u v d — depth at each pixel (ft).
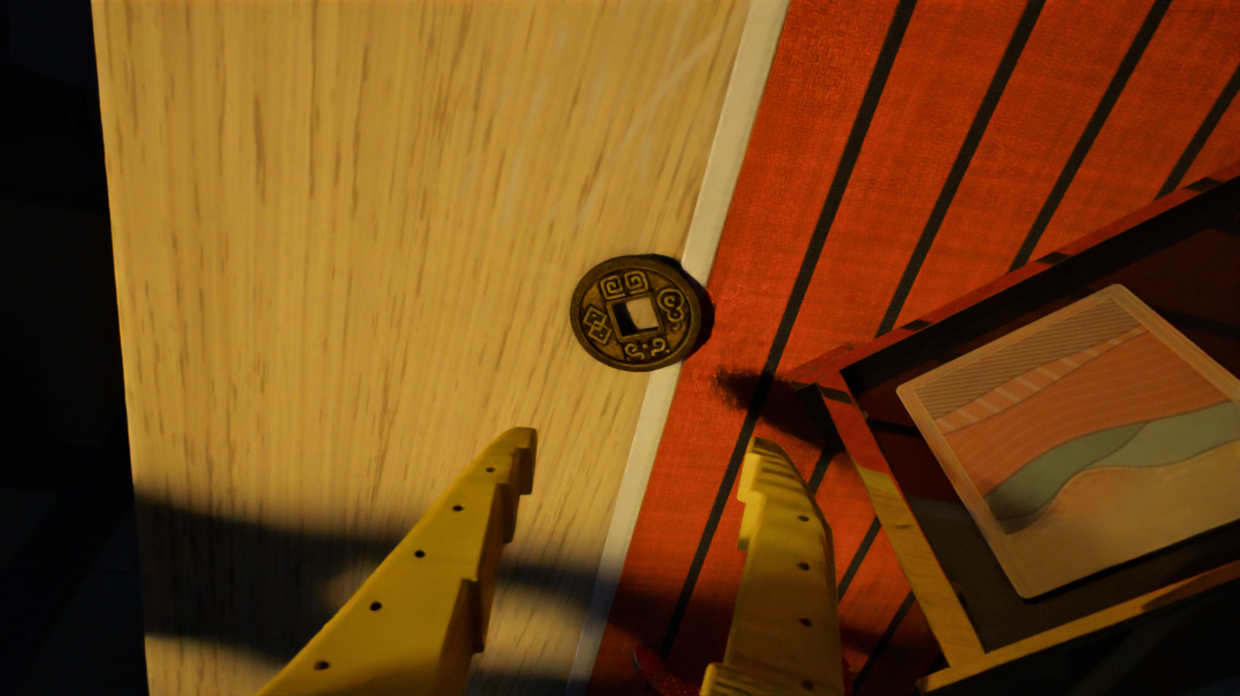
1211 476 0.399
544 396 0.620
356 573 0.721
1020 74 0.490
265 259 0.533
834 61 0.476
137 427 0.606
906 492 0.492
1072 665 0.375
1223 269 0.486
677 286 0.554
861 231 0.545
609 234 0.543
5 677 1.063
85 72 2.101
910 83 0.487
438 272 0.549
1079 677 0.382
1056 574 0.405
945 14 0.465
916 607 0.801
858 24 0.464
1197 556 0.380
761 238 0.541
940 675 0.387
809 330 0.590
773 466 0.425
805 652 0.319
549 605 0.770
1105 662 0.376
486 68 0.473
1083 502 0.424
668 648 0.808
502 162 0.507
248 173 0.498
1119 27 0.478
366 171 0.503
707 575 0.746
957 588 0.422
